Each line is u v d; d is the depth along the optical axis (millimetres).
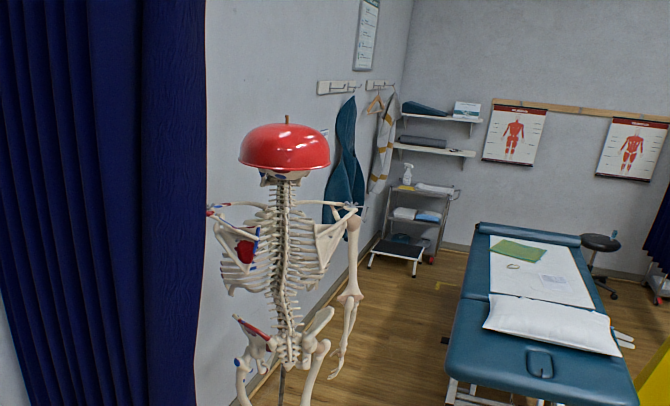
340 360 1435
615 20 3391
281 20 1759
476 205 4240
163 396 781
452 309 3346
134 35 618
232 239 1109
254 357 1326
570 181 3899
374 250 3886
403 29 3697
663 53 3355
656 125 3500
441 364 2689
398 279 3779
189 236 702
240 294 1980
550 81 3694
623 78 3508
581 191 3895
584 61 3561
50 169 693
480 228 3170
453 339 1892
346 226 1209
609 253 3983
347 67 2614
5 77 660
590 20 3449
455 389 2308
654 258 3488
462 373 1688
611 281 3981
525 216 4125
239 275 1152
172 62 616
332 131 2624
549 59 3641
